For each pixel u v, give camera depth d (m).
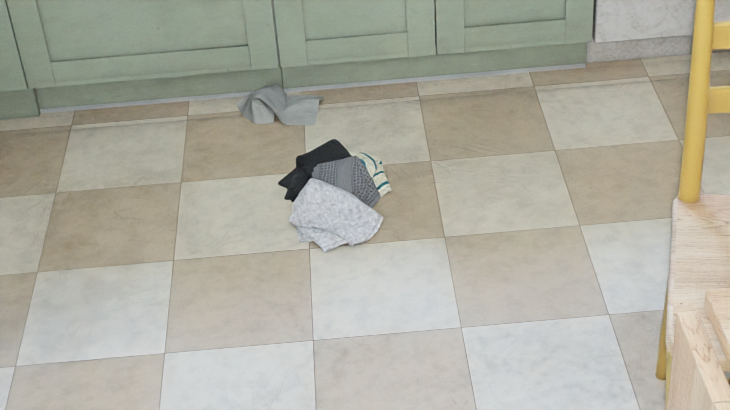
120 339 2.602
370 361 2.505
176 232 2.884
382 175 2.979
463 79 3.350
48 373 2.533
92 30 3.147
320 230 2.824
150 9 3.123
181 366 2.526
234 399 2.443
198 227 2.895
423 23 3.184
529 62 3.345
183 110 3.309
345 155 2.969
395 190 2.965
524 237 2.793
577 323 2.558
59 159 3.157
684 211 2.097
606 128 3.122
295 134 3.184
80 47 3.172
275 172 3.054
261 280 2.728
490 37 3.220
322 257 2.779
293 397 2.437
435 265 2.734
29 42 3.146
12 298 2.729
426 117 3.211
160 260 2.805
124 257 2.821
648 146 3.048
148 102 3.341
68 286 2.751
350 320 2.607
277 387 2.462
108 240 2.875
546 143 3.085
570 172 2.981
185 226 2.901
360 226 2.813
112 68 3.204
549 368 2.459
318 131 3.189
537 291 2.645
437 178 2.994
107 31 3.151
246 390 2.460
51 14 3.114
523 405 2.384
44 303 2.709
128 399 2.460
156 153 3.152
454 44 3.225
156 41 3.176
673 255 2.009
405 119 3.210
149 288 2.729
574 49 3.330
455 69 3.343
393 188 2.972
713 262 1.988
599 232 2.792
